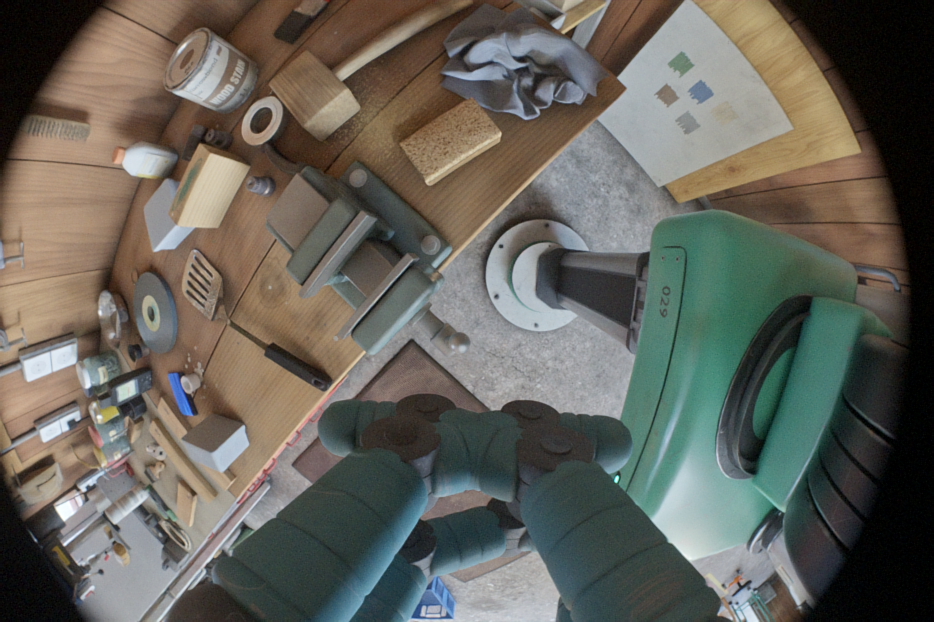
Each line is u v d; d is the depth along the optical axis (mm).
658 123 816
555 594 1765
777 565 1385
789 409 104
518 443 59
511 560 1673
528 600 1809
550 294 1119
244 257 404
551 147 326
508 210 1212
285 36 301
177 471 573
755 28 243
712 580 1666
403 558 62
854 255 368
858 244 334
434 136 314
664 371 149
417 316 308
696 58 473
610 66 858
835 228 411
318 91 285
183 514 606
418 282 247
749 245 103
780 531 119
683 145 797
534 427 65
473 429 65
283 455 1665
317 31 310
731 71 410
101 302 442
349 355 418
